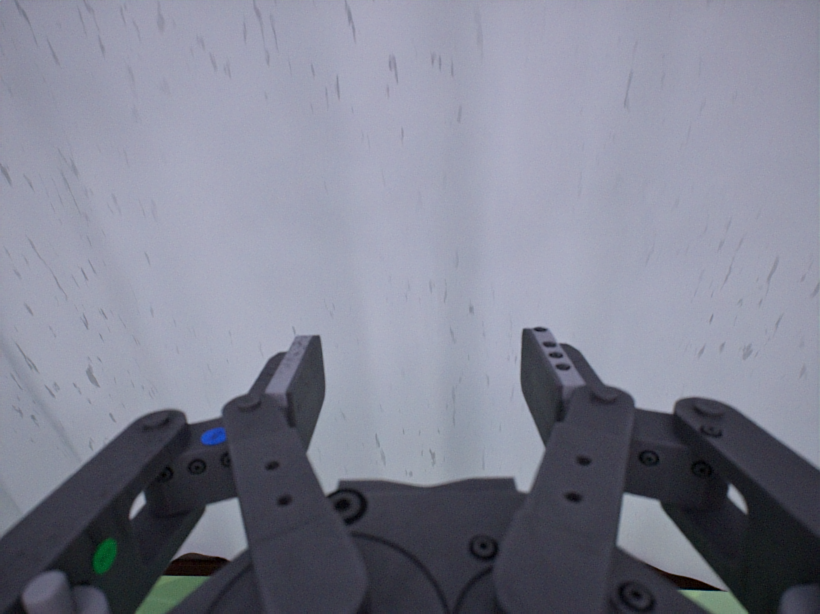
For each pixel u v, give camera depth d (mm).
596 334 342
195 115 286
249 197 316
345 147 278
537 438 414
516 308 325
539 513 68
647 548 482
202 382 388
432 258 329
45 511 81
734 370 349
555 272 326
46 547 74
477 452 394
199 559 719
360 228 304
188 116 285
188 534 106
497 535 73
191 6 258
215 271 337
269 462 82
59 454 480
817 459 367
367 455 430
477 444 389
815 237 289
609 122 273
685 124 257
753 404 359
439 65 260
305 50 258
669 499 101
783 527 75
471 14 236
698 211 287
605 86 264
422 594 64
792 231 291
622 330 330
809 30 239
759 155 272
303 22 251
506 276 306
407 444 419
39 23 255
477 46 241
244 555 72
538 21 236
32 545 75
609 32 251
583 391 107
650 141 265
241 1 255
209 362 376
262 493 75
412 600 64
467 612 62
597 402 103
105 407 419
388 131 277
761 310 321
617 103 266
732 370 350
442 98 268
